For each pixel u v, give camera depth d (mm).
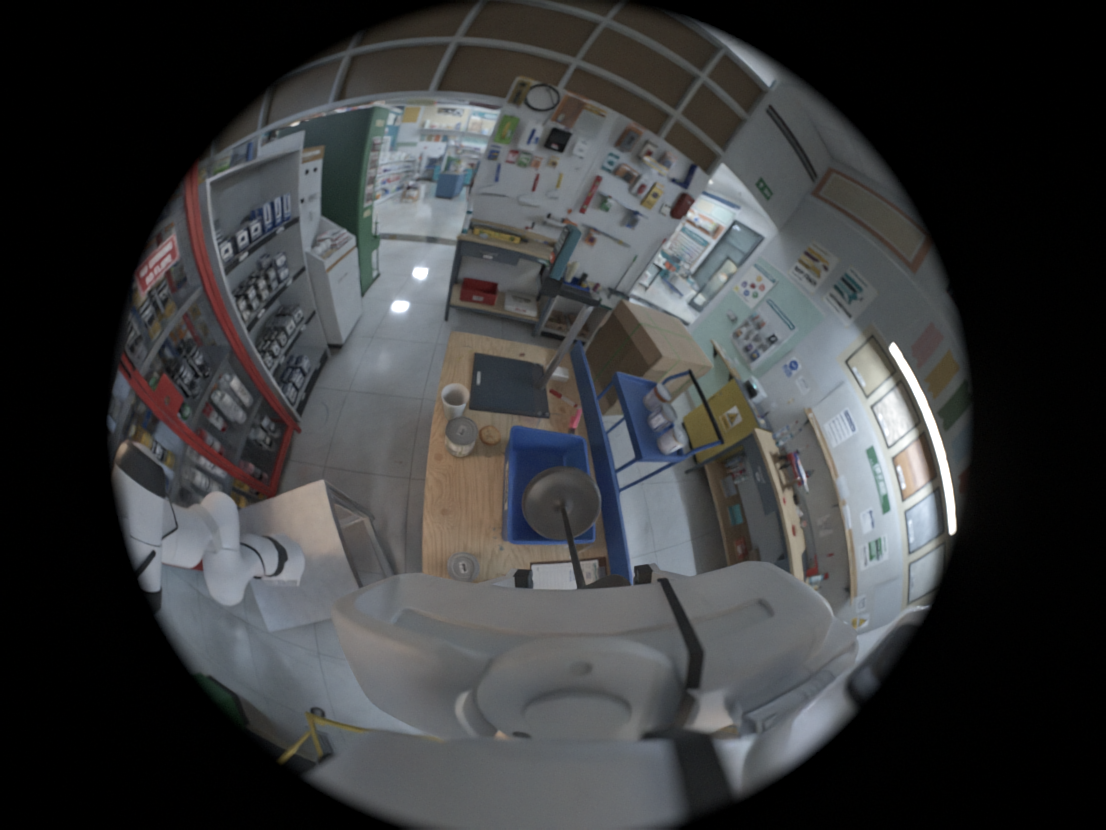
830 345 1143
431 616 72
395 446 1417
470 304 2055
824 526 1059
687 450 2455
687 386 2179
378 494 1229
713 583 76
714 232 5420
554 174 1335
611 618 70
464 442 624
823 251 919
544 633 65
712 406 2193
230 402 514
